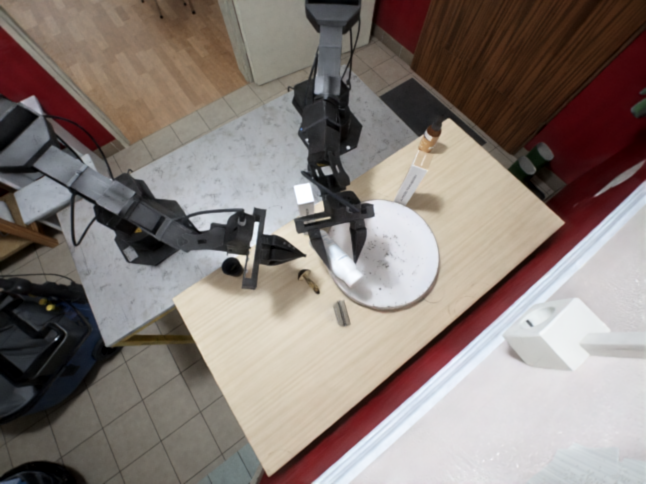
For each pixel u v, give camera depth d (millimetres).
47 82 1239
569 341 259
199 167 869
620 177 775
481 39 1423
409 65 1942
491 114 1623
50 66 1196
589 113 1249
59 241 1504
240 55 1718
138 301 726
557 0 1093
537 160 1350
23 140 383
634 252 362
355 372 569
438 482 245
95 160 1519
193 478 1136
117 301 726
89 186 415
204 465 1151
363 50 2003
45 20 2164
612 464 159
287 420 540
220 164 872
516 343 302
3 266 1456
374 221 675
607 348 231
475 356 400
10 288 915
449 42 1575
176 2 2217
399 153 755
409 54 1888
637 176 670
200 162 875
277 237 500
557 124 1386
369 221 675
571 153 1408
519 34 1271
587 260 446
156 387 1255
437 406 368
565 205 1007
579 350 256
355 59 1971
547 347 263
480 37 1421
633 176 696
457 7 1428
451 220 685
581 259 447
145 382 1262
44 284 1029
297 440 528
